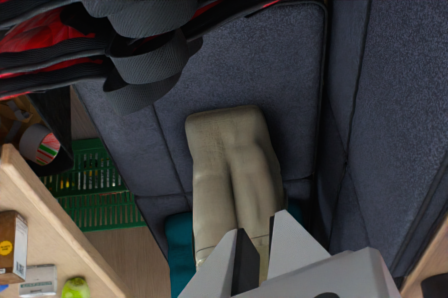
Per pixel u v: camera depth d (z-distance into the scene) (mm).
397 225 972
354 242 1354
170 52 352
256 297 109
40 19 522
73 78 484
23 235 1112
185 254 1758
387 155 943
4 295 1550
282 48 1176
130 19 283
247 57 1186
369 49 927
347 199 1360
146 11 279
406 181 867
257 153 1281
